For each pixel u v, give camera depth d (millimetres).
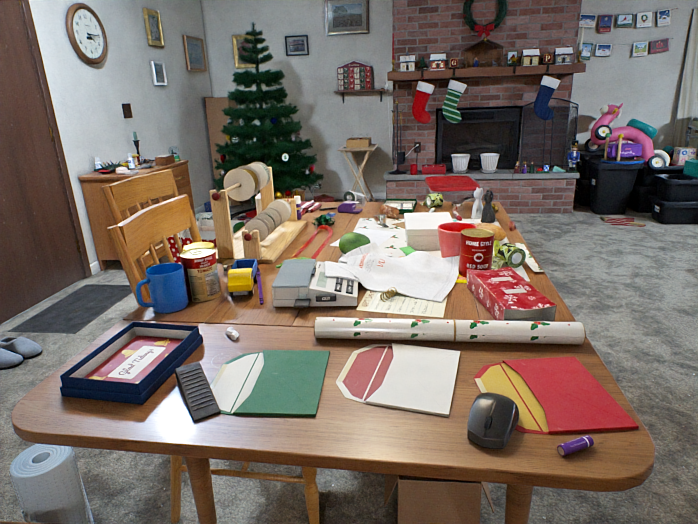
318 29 5096
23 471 1264
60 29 3196
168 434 693
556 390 748
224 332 981
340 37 5089
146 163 3791
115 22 3761
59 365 2340
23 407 767
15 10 2843
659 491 1492
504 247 1269
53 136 3141
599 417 684
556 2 4329
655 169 4360
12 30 2825
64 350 2479
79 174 3394
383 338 914
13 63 2835
